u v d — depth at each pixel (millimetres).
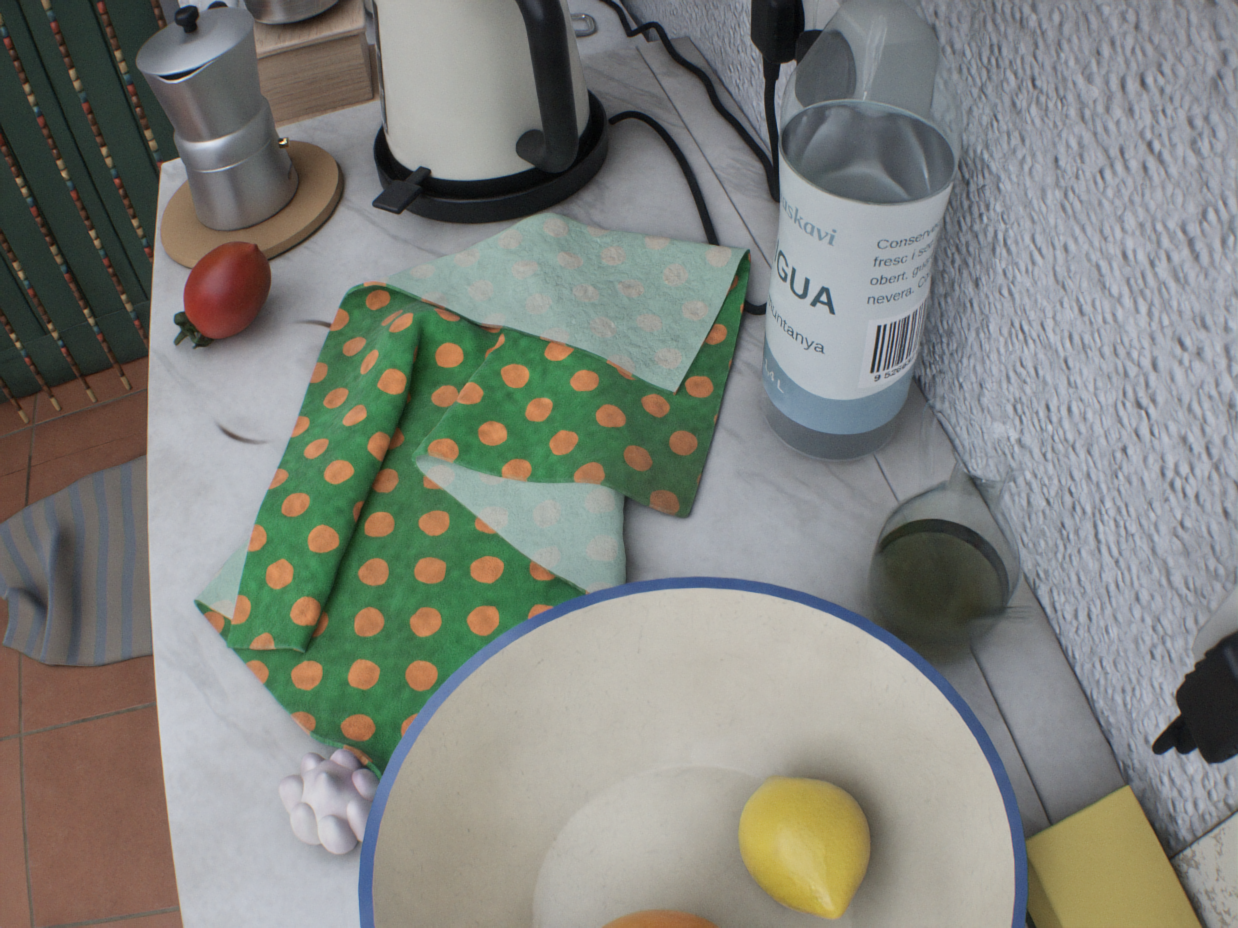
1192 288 354
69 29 1311
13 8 1242
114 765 1416
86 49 1350
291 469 611
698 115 807
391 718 525
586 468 590
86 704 1475
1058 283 454
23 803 1379
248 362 679
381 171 753
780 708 482
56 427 1810
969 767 418
